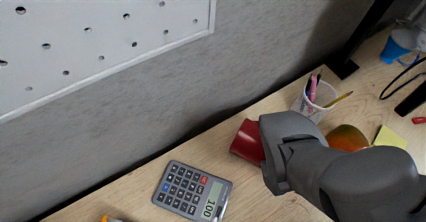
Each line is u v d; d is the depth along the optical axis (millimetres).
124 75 309
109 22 208
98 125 358
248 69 504
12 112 215
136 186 476
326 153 219
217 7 310
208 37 348
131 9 211
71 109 298
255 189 487
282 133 320
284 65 603
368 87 655
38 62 196
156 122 455
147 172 493
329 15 525
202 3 255
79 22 191
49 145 325
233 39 388
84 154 396
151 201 462
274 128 329
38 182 378
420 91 304
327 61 686
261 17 383
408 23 791
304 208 469
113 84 310
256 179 499
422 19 1006
